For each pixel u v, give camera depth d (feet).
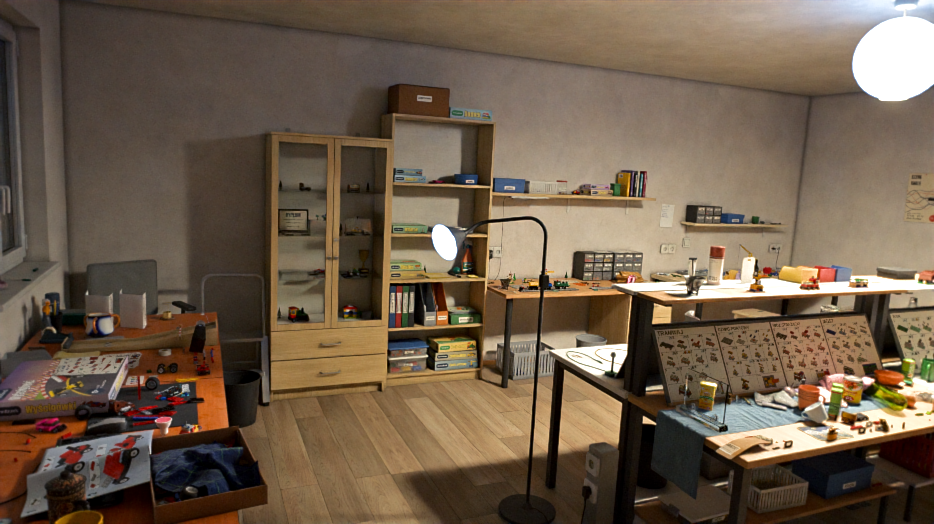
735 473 7.031
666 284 9.224
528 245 17.518
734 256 20.592
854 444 7.474
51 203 11.763
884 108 18.572
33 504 5.138
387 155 14.177
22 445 6.279
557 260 17.960
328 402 14.237
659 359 8.487
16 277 10.032
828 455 10.126
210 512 5.238
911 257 17.906
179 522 5.123
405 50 15.351
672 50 14.634
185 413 7.263
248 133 14.248
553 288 16.330
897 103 18.215
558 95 17.170
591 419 14.036
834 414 8.200
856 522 10.218
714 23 11.883
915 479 10.274
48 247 11.521
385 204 14.332
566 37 13.850
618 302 17.231
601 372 9.609
